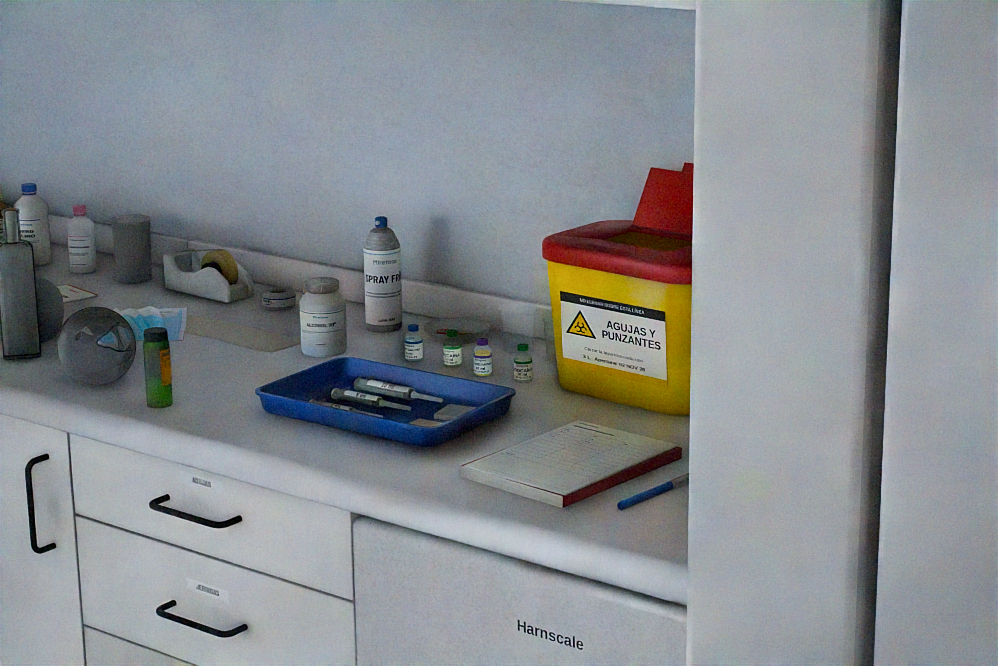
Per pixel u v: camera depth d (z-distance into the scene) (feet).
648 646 6.760
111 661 8.726
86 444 8.490
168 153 10.572
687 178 8.372
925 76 0.536
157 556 8.366
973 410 0.550
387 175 9.649
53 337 9.349
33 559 8.910
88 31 10.744
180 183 10.567
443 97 9.323
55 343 9.249
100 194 10.985
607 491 7.254
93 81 10.810
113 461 8.404
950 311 0.547
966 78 0.529
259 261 10.237
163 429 8.021
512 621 7.121
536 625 7.054
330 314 8.913
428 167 9.477
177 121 10.474
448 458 7.626
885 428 0.569
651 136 8.653
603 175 8.858
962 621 0.567
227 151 10.293
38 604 8.964
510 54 9.025
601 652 6.895
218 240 10.486
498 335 9.287
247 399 8.380
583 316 8.233
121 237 10.256
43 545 8.841
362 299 9.848
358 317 9.626
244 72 10.089
